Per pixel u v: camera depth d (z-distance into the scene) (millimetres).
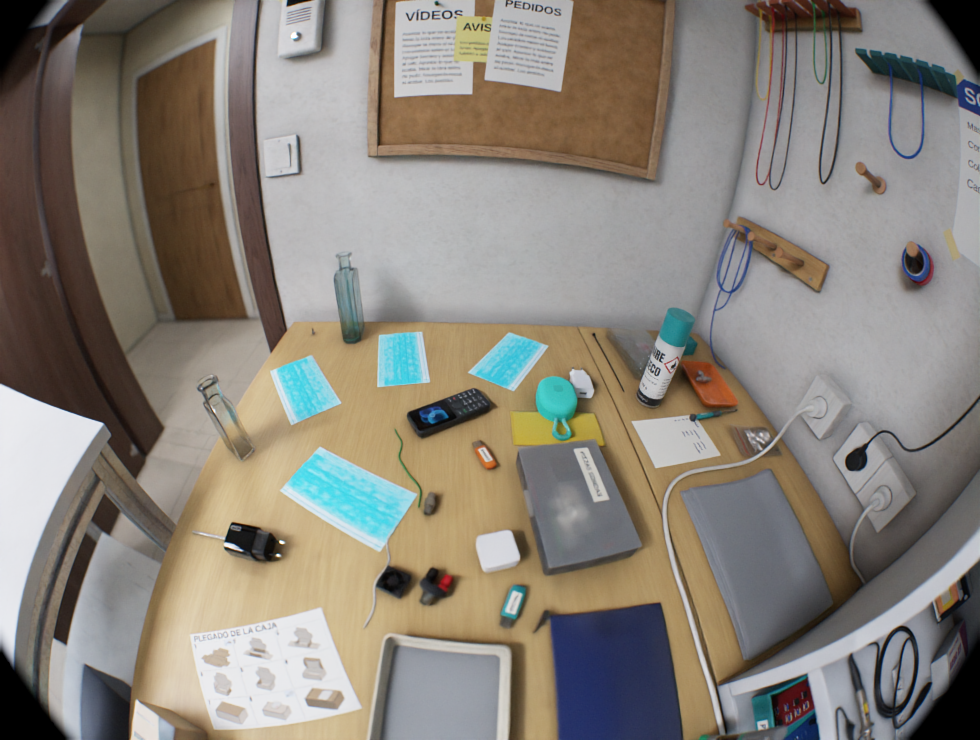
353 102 534
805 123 387
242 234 655
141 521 306
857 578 262
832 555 315
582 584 348
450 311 828
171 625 211
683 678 234
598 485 430
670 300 840
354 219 680
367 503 419
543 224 717
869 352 339
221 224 1763
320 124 551
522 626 306
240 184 586
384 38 452
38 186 337
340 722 191
